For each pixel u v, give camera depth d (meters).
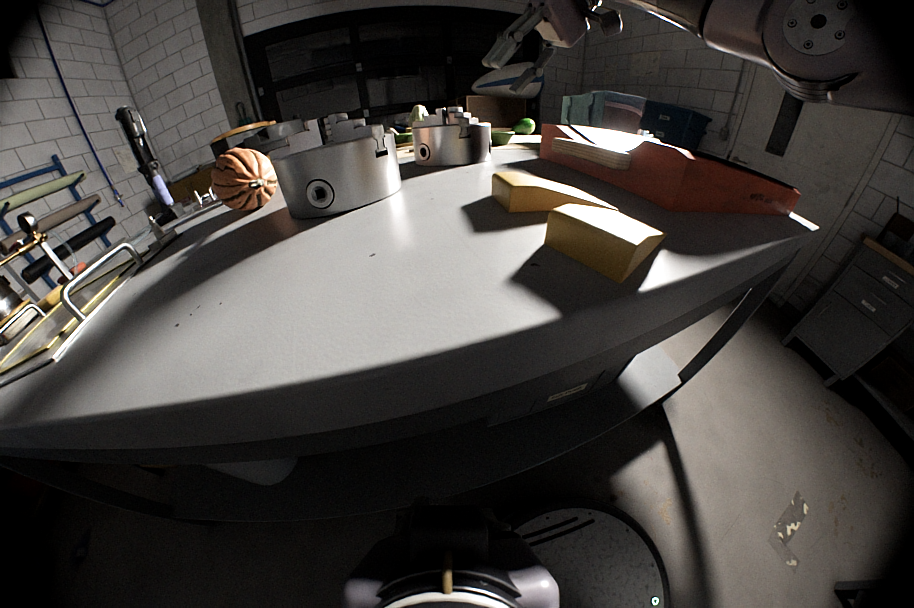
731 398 0.769
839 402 0.493
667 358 0.782
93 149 0.817
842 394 0.510
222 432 0.074
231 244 0.175
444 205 0.179
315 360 0.075
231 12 1.083
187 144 1.762
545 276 0.103
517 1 1.727
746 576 0.265
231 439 0.080
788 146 0.767
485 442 0.648
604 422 0.645
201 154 1.916
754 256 0.121
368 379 0.073
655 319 0.112
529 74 0.267
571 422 0.664
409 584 0.054
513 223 0.147
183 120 1.574
